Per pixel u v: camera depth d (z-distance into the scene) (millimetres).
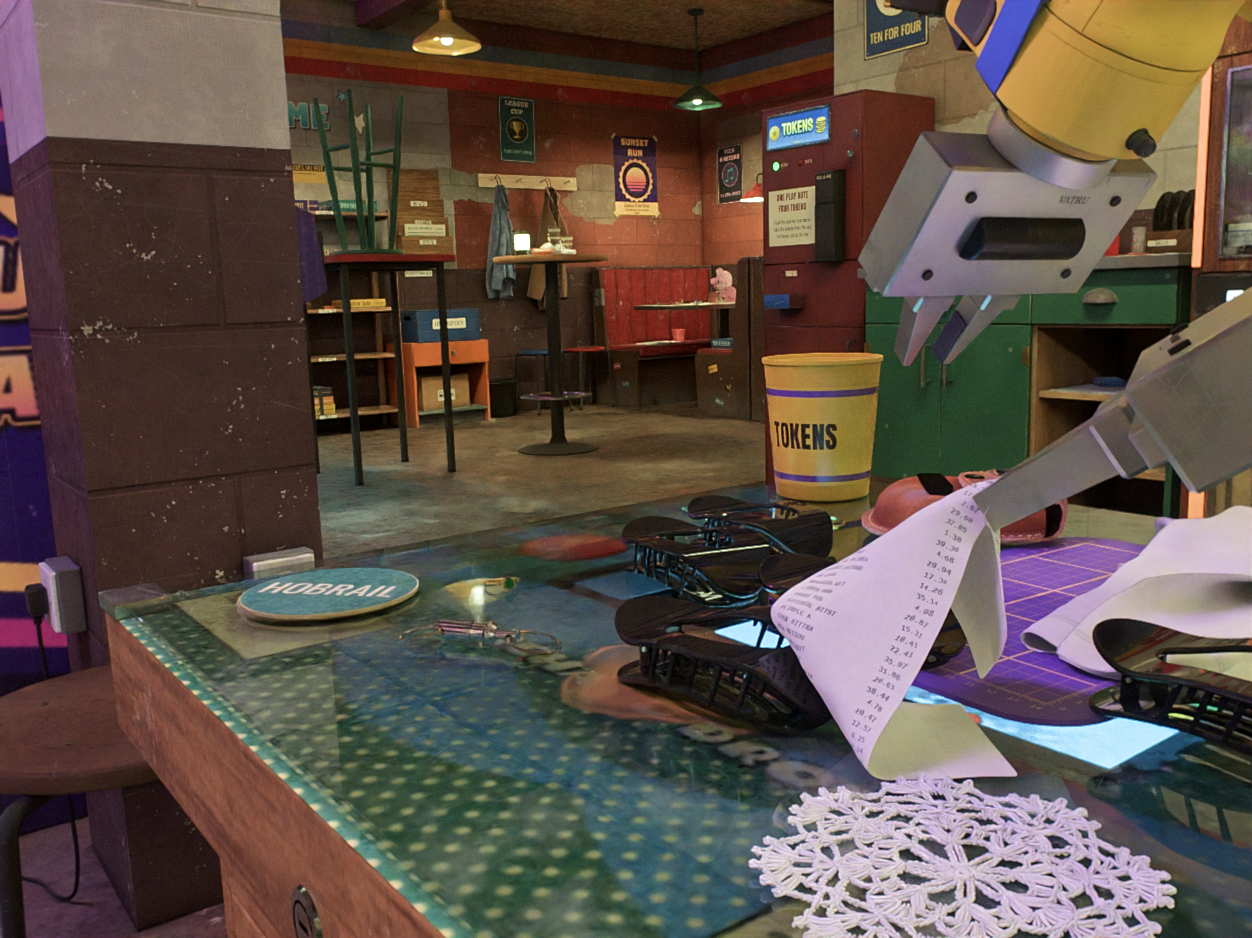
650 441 6161
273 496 1514
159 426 1412
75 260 1331
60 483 1523
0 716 1056
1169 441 274
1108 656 375
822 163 3823
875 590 371
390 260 4901
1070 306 3025
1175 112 501
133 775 937
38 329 1512
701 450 5751
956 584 363
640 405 8058
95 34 1316
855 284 3773
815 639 373
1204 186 2563
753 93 8259
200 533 1459
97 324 1354
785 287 4043
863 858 296
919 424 3491
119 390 1378
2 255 1644
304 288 1932
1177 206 3030
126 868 1479
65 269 1325
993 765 351
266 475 1504
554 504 4390
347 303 4846
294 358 1510
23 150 1433
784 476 809
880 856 298
